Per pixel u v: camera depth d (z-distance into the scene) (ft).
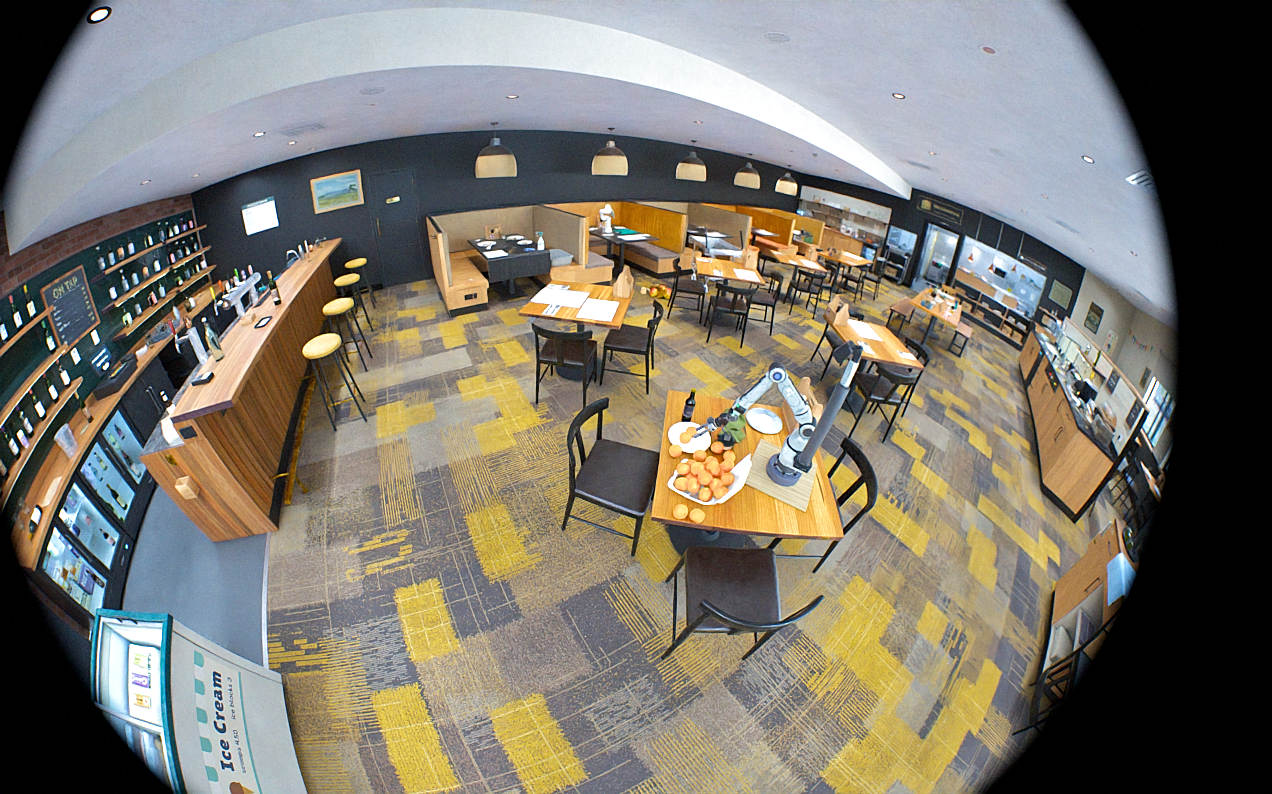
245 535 4.683
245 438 5.028
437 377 10.530
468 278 14.688
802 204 32.390
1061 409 4.185
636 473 5.629
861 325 9.140
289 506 5.731
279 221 13.046
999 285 19.952
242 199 11.285
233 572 3.874
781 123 9.503
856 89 5.892
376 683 3.146
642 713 3.171
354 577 4.736
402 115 9.056
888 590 4.048
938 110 4.384
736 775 1.997
